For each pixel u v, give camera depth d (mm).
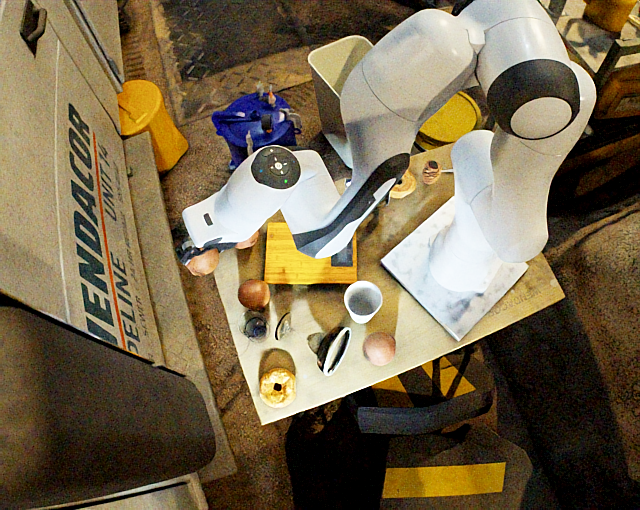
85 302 888
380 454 1626
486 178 709
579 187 2041
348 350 1003
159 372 345
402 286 1056
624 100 1718
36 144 859
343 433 1667
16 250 671
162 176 2182
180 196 2128
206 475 1260
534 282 1040
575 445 1435
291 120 1794
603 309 1354
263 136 1759
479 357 1753
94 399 215
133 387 273
